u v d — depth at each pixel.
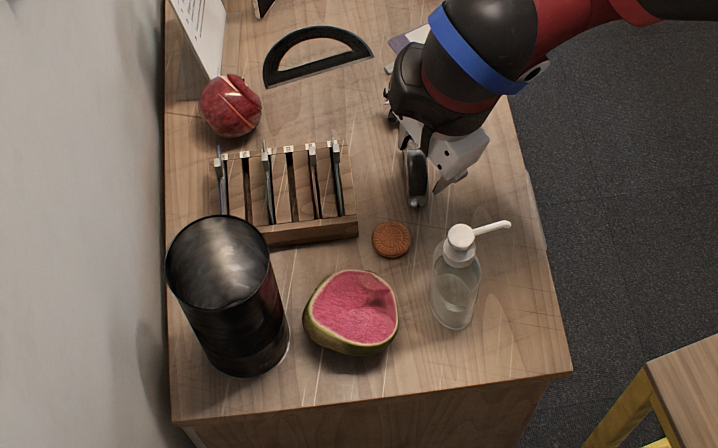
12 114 0.610
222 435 1.062
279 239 1.048
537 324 1.005
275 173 1.068
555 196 2.145
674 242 2.072
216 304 1.010
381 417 1.071
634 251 2.064
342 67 1.195
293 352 0.998
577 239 2.085
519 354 0.988
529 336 0.998
